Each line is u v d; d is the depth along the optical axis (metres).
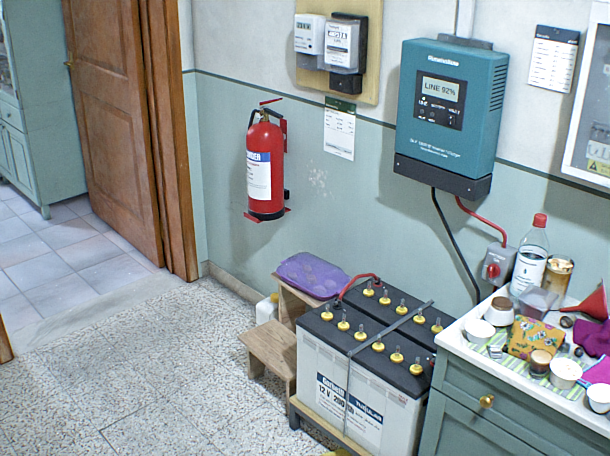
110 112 3.127
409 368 1.749
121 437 2.172
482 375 1.423
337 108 2.091
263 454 2.112
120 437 2.172
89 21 2.995
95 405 2.319
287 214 2.520
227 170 2.750
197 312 2.895
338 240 2.330
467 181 1.666
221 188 2.839
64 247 3.459
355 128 2.065
